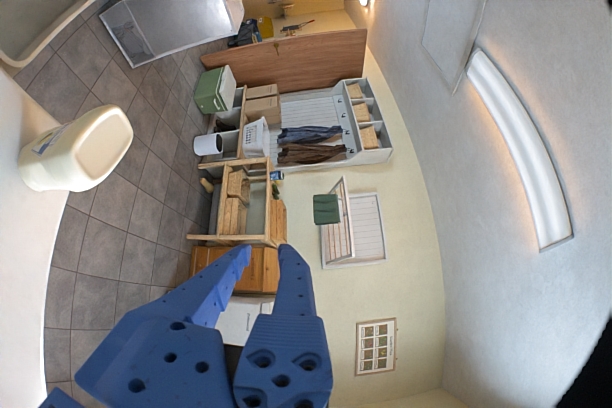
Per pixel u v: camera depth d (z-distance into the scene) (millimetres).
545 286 368
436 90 1599
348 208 1638
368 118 2357
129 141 164
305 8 4334
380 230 1978
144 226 1500
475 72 948
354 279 1834
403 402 969
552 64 348
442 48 1324
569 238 275
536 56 441
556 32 251
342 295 1791
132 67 1457
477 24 816
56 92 877
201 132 2563
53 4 396
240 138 2467
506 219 814
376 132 2447
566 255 280
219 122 2805
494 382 394
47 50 783
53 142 126
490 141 976
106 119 142
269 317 52
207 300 75
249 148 2445
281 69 2799
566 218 319
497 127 889
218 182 2706
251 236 1871
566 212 328
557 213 377
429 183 1954
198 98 2421
